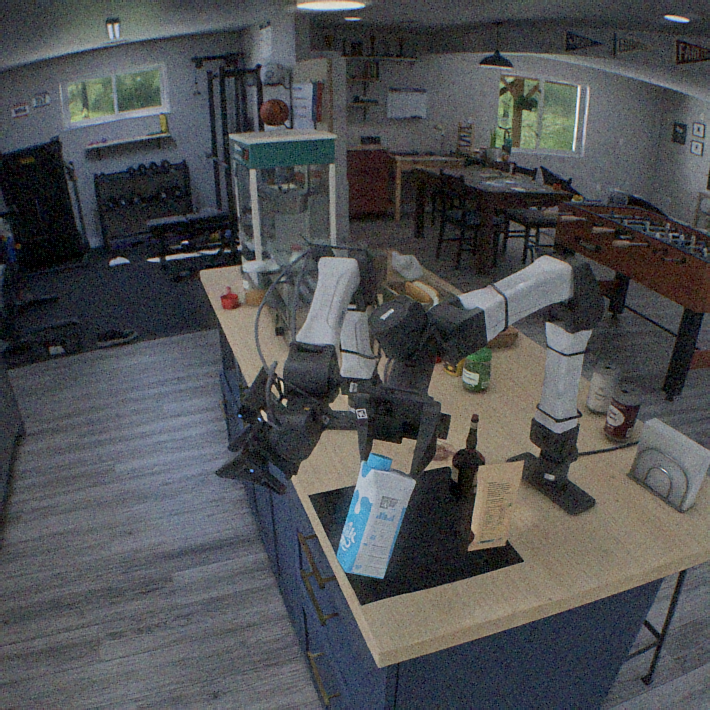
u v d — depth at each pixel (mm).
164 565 2321
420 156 6591
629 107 7085
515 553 1016
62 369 3753
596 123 7164
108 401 3373
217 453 2924
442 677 1000
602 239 3476
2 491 2503
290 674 1930
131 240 6191
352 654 1157
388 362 1581
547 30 4087
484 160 6147
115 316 4456
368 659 1038
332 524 1078
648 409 3290
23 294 4428
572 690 1221
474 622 901
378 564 765
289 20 3794
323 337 878
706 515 1094
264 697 1862
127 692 1867
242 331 1777
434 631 889
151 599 2182
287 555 1771
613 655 1188
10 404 2876
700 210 6980
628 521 1081
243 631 2068
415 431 810
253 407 870
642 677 1870
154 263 5601
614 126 7250
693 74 3083
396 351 767
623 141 7441
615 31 3392
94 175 5796
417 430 810
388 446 1274
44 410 3323
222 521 2525
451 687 1032
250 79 4641
